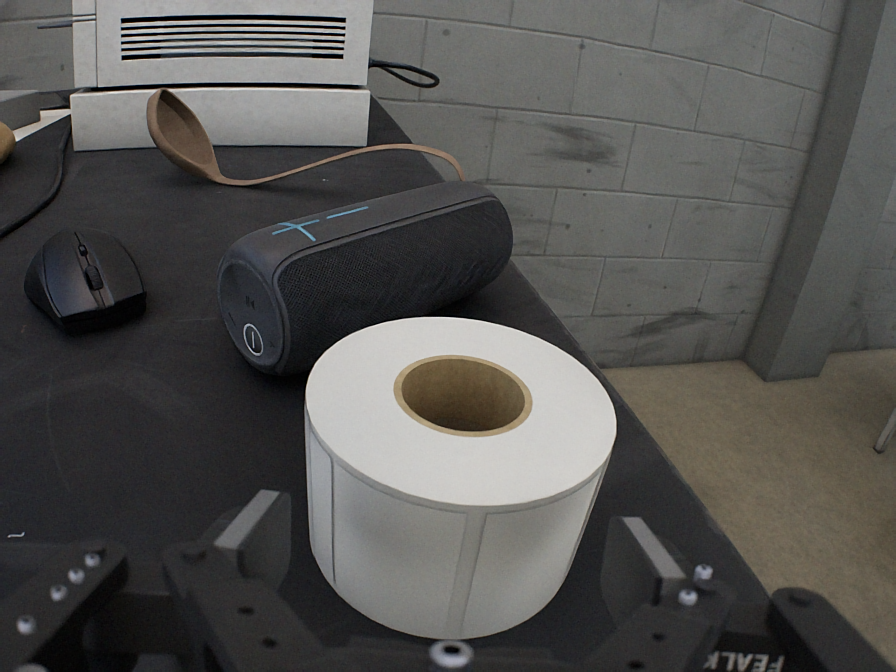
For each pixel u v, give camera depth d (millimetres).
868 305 2228
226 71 641
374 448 168
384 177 623
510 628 192
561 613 199
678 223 1774
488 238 361
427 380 214
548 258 1723
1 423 238
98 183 535
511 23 1358
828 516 1450
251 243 268
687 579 109
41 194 500
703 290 1935
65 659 74
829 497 1519
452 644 82
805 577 1261
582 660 183
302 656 71
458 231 342
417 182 620
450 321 237
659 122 1586
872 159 1654
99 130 626
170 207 492
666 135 1612
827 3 1498
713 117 1616
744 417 1830
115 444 241
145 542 201
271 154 665
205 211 490
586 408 196
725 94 1586
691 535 236
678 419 1786
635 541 130
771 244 1914
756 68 1564
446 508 155
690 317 1981
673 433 1722
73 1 546
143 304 331
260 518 128
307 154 677
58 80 1146
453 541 161
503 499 157
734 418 1820
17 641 67
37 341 298
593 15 1390
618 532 141
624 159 1620
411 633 186
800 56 1573
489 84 1425
